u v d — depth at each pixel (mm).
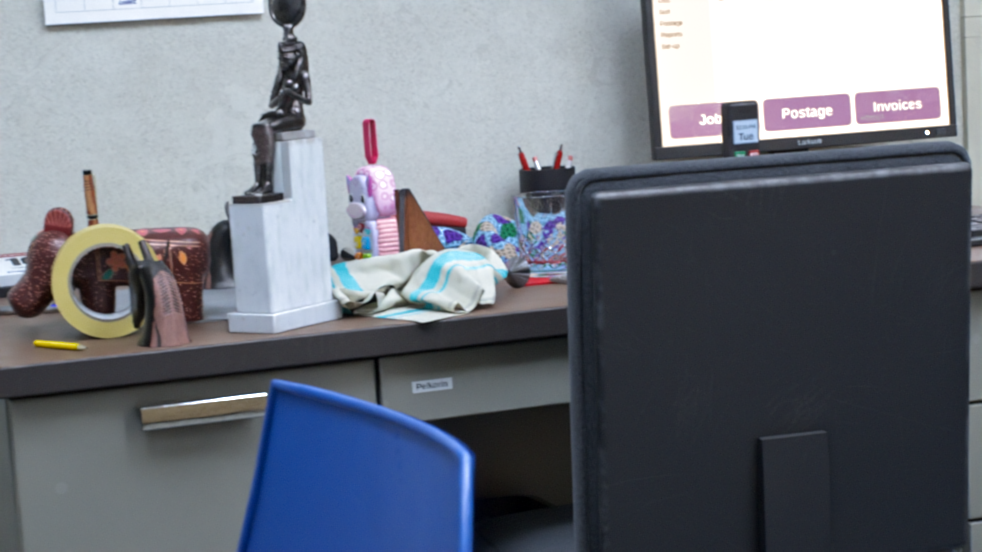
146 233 2217
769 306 2009
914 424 2074
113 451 2055
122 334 2149
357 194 2571
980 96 3224
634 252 1962
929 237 2039
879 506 2081
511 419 2950
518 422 2954
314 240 2164
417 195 2924
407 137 2911
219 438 2092
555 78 2982
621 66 3017
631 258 1962
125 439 2058
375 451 1294
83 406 2040
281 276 2119
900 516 2089
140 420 2062
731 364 2010
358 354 2113
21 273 2603
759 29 2942
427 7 2904
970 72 3214
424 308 2225
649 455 2005
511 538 2344
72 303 2135
